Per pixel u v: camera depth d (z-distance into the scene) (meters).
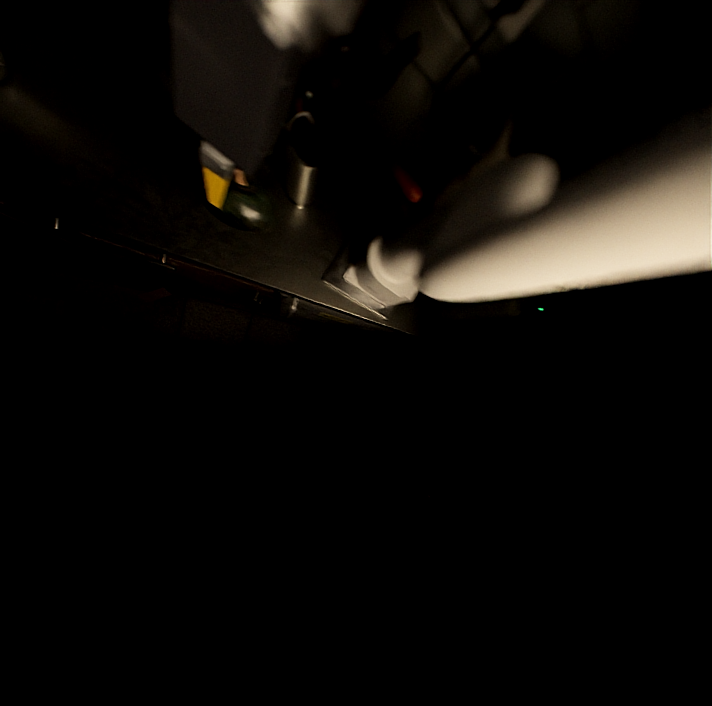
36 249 0.687
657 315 0.775
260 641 2.179
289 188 0.283
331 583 1.869
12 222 0.409
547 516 0.879
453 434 1.387
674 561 0.614
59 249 0.624
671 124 0.319
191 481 1.212
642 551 0.665
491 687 0.809
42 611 1.113
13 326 0.722
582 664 0.700
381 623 1.453
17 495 0.894
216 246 0.290
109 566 1.183
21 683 1.208
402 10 0.269
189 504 1.259
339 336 1.288
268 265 0.325
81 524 1.043
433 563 1.255
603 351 0.873
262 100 0.101
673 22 0.239
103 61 0.203
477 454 1.210
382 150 0.322
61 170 0.215
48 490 0.934
